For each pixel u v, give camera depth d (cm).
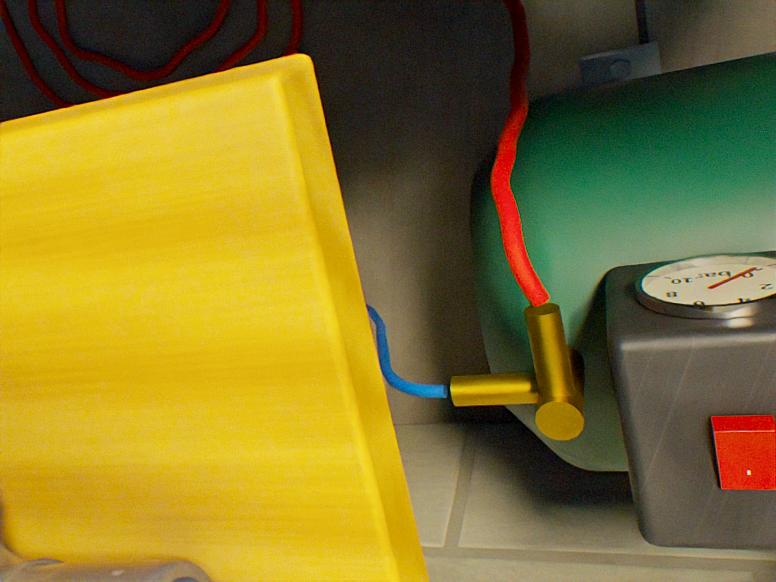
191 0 97.0
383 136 94.2
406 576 16.3
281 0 93.4
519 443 94.8
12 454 18.3
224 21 96.4
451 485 90.9
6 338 17.3
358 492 15.5
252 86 13.7
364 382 15.6
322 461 15.5
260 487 16.2
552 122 61.5
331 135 96.2
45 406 17.5
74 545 18.5
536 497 85.9
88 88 104.2
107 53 102.9
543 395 52.2
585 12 83.5
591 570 75.6
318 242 14.3
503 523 83.6
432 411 102.9
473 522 84.8
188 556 17.4
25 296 16.8
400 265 98.3
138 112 14.6
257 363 15.4
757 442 44.1
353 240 99.4
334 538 16.0
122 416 16.9
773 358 43.4
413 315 99.7
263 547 16.7
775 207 52.3
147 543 17.7
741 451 44.8
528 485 87.9
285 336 15.0
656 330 45.6
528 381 55.0
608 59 83.0
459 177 92.7
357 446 15.2
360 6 90.6
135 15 100.1
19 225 16.3
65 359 16.9
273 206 14.3
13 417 18.0
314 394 15.1
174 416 16.4
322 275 14.4
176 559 16.1
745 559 72.9
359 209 97.9
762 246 52.2
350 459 15.3
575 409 50.9
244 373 15.5
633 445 47.4
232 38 96.7
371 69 92.3
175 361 16.0
